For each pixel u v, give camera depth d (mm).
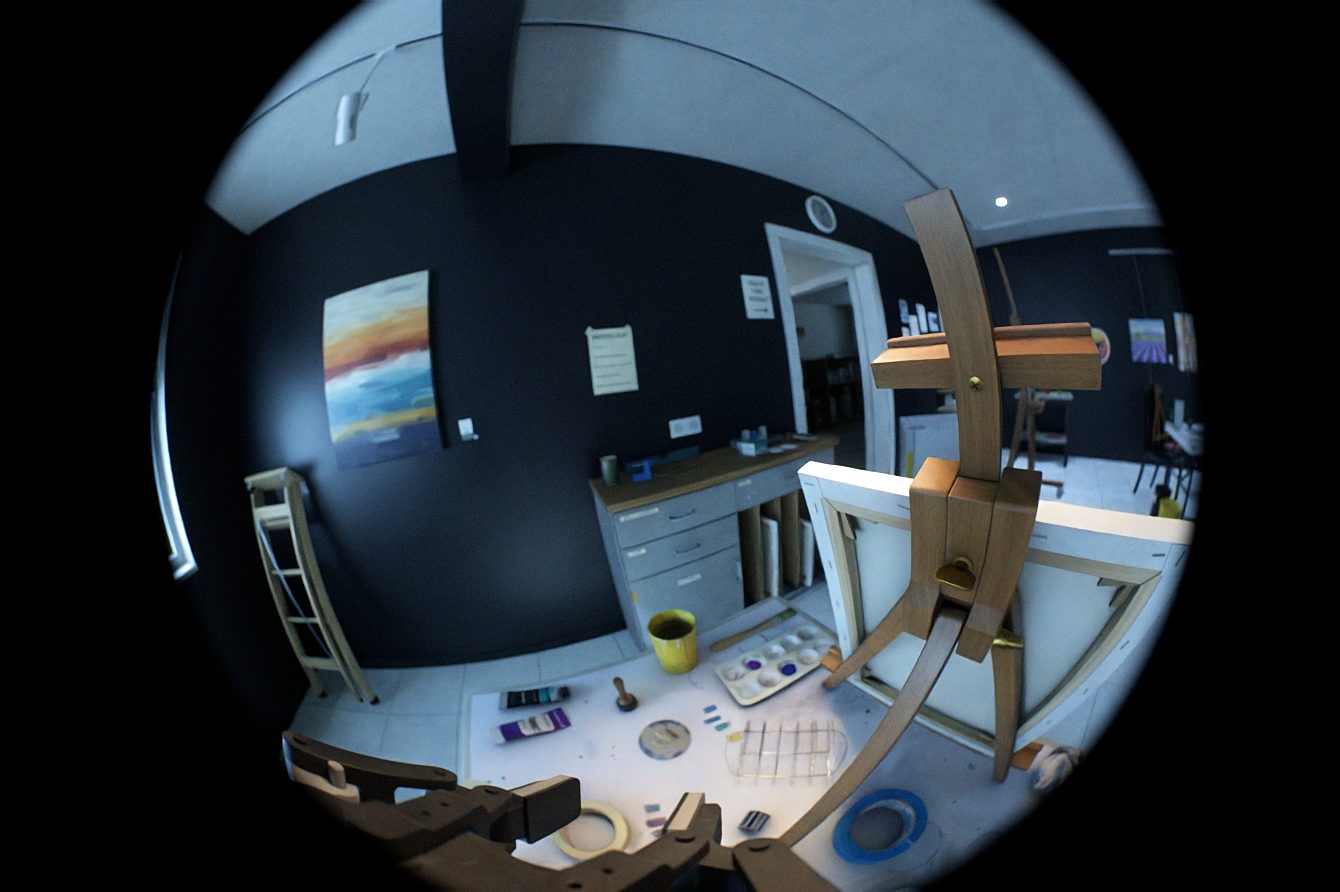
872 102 915
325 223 726
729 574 1320
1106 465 1263
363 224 855
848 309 7126
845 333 7170
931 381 125
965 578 100
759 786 237
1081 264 1253
